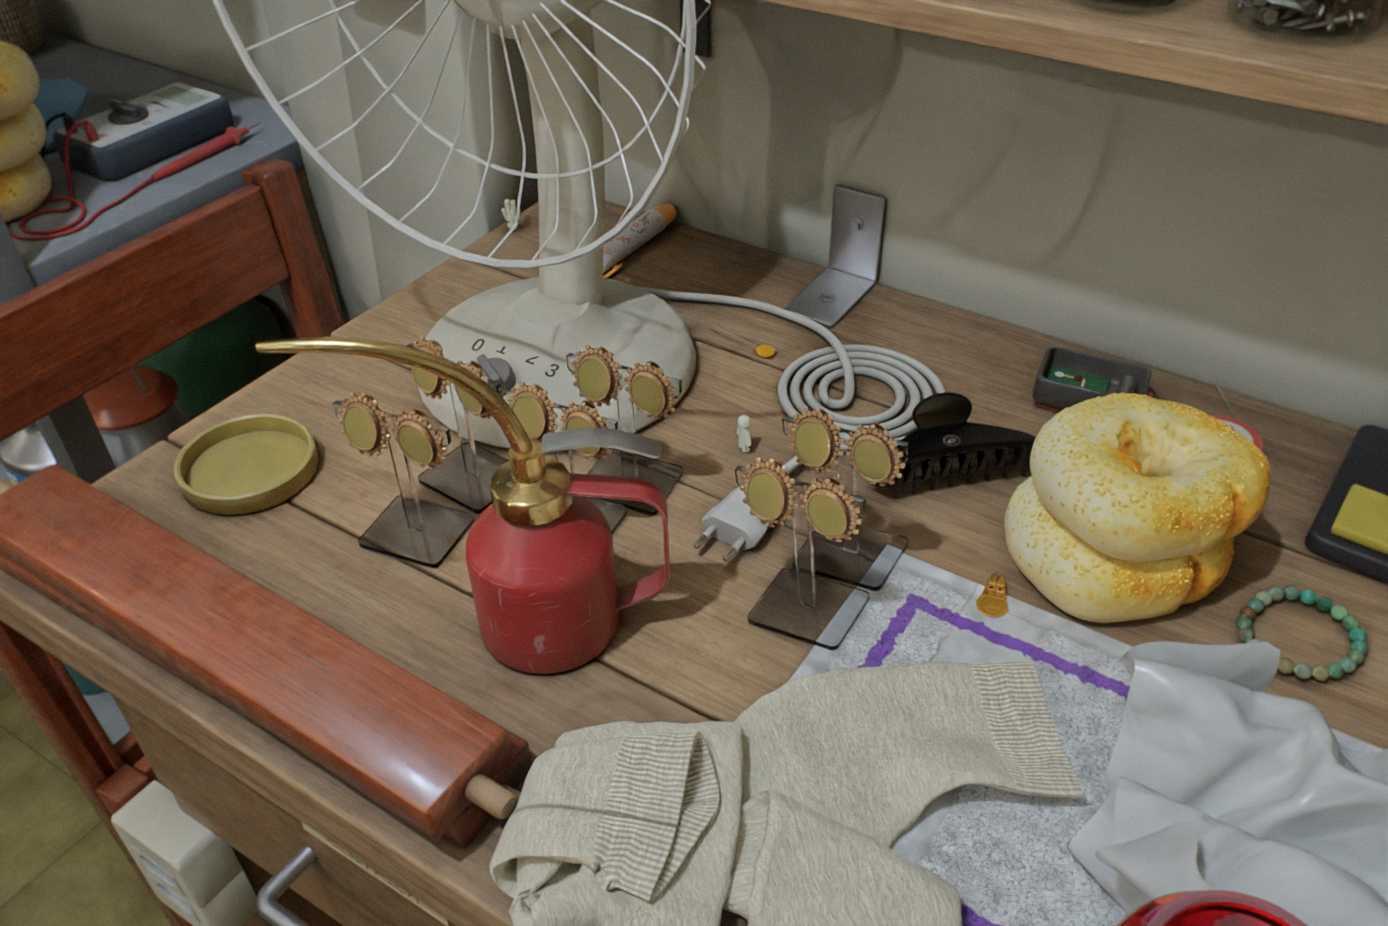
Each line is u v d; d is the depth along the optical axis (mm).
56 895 1432
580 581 536
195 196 980
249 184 1007
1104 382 736
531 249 894
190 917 811
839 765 514
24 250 897
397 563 632
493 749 487
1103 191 722
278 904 587
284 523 657
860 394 748
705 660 577
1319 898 369
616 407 703
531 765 525
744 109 834
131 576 563
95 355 917
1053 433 590
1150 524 546
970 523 653
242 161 1016
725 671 571
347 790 521
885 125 779
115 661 580
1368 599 606
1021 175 746
